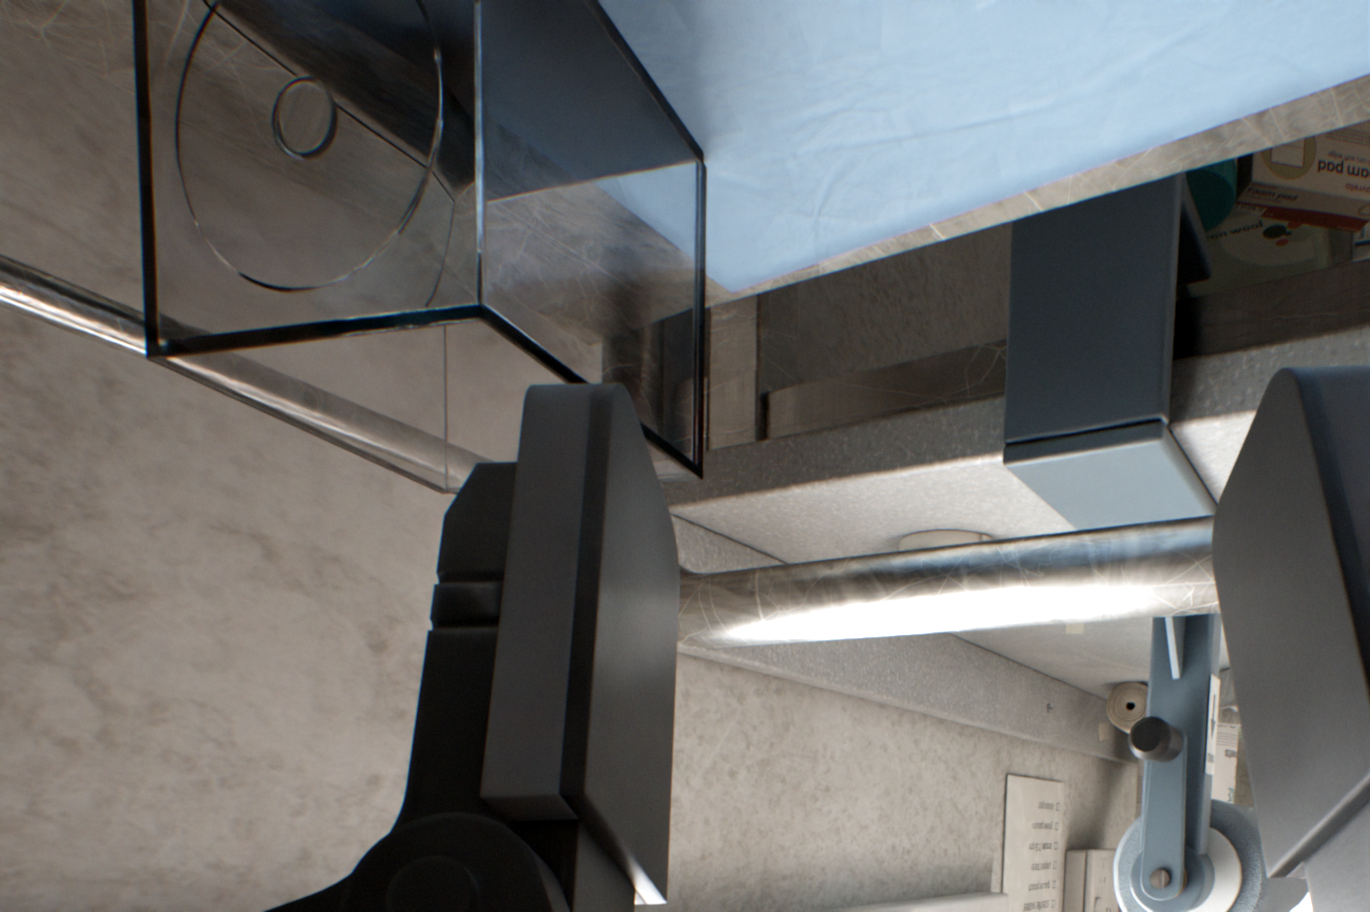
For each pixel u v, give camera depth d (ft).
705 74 0.670
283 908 0.205
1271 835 0.270
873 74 0.665
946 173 0.763
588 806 0.207
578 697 0.208
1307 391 0.239
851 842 2.082
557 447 0.230
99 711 0.901
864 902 2.148
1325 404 0.238
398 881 0.185
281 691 1.040
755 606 1.004
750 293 0.956
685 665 1.588
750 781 1.760
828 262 0.898
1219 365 1.062
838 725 2.003
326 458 1.064
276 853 1.048
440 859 0.186
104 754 0.907
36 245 0.838
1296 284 1.079
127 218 0.893
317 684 1.073
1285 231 3.319
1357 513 0.227
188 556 0.955
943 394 1.294
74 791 0.889
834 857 2.027
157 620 0.936
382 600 1.131
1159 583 0.808
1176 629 1.538
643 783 0.249
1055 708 2.955
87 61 0.684
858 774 2.086
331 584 1.078
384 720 1.144
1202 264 1.180
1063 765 3.224
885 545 1.588
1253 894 1.708
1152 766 1.584
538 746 0.204
